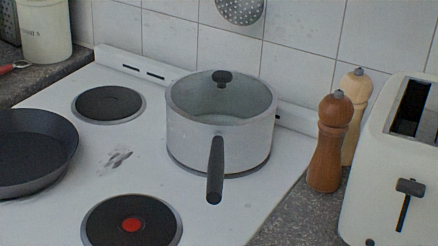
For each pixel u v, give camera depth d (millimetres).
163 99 1248
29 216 930
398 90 948
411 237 763
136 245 862
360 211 788
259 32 1129
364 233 798
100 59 1379
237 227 906
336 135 893
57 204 955
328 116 877
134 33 1328
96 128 1151
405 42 969
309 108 1136
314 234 866
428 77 893
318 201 930
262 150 1015
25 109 1116
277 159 1060
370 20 989
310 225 882
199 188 989
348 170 1000
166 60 1305
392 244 782
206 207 947
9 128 1115
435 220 736
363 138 771
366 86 933
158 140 1114
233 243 876
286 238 859
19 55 1394
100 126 1157
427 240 754
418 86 887
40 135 1107
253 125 964
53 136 1100
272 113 993
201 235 891
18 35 1418
